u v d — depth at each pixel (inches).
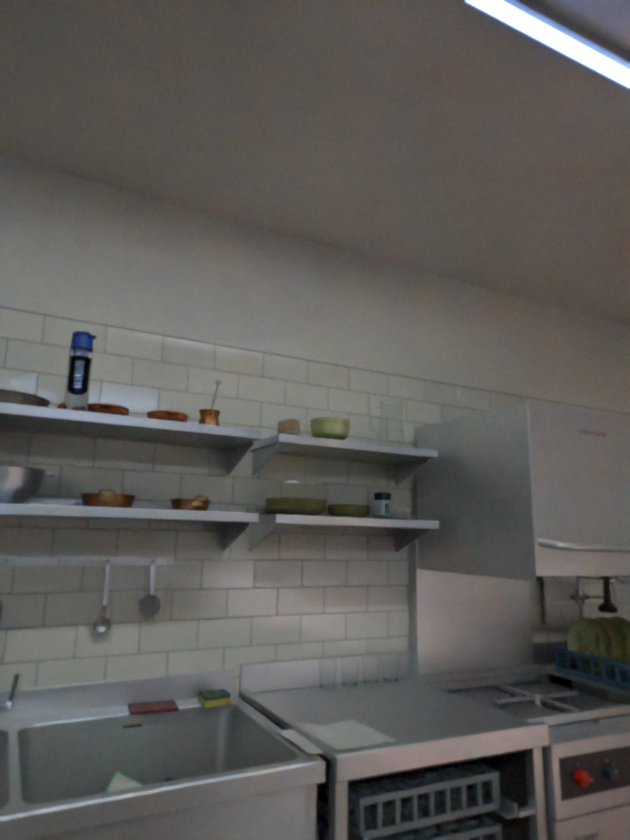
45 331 80.60
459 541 90.52
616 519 85.65
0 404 66.20
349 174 83.68
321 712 76.63
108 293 85.40
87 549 78.58
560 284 117.86
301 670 88.73
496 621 104.69
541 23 57.39
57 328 81.36
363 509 88.78
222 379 91.06
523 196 88.15
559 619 114.58
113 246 86.85
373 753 61.76
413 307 110.86
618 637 103.82
